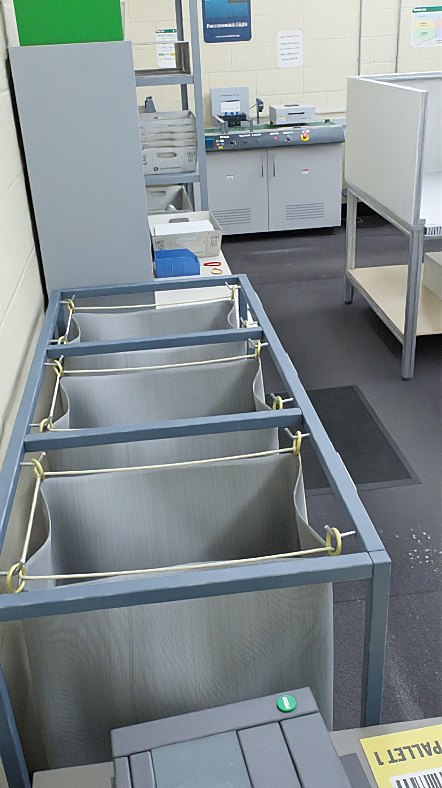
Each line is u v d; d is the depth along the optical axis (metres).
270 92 6.273
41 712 1.121
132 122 1.938
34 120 1.908
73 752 1.172
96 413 1.670
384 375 3.733
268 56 6.147
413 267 3.394
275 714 0.834
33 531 1.637
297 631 1.086
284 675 1.141
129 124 1.939
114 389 1.695
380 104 3.593
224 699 1.098
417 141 3.134
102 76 1.881
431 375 3.705
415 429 3.225
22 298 1.785
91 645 1.047
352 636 2.154
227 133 5.808
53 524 1.304
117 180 1.998
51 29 1.867
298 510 1.221
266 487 1.313
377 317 4.471
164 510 1.344
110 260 2.092
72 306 1.992
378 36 6.179
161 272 2.841
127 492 1.330
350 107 4.138
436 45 6.262
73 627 1.037
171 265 2.834
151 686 1.076
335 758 0.780
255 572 0.948
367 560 0.958
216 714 0.838
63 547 1.323
